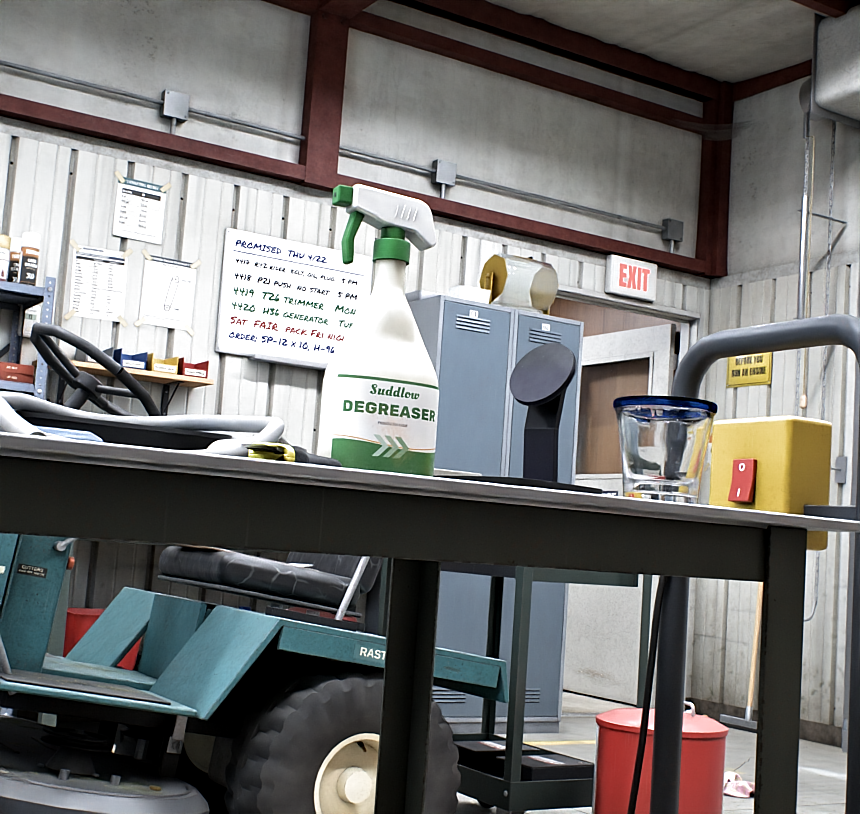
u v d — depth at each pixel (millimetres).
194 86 5240
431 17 5877
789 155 6320
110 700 2362
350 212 1124
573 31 6209
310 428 5428
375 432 1085
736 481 1184
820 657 5800
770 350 1211
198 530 712
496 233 5988
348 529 762
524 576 3136
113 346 5017
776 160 6392
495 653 3908
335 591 2897
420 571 1417
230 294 5252
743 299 6472
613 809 2910
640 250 6368
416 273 5745
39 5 4921
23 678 2355
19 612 2563
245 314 5283
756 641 6031
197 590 5127
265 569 2812
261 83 5401
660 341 6823
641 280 6381
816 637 5832
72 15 4987
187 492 710
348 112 5617
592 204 6313
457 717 5221
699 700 6418
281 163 5353
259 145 5387
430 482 752
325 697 2589
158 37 5167
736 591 6286
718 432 1220
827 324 1142
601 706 6577
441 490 757
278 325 5359
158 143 5074
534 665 5425
